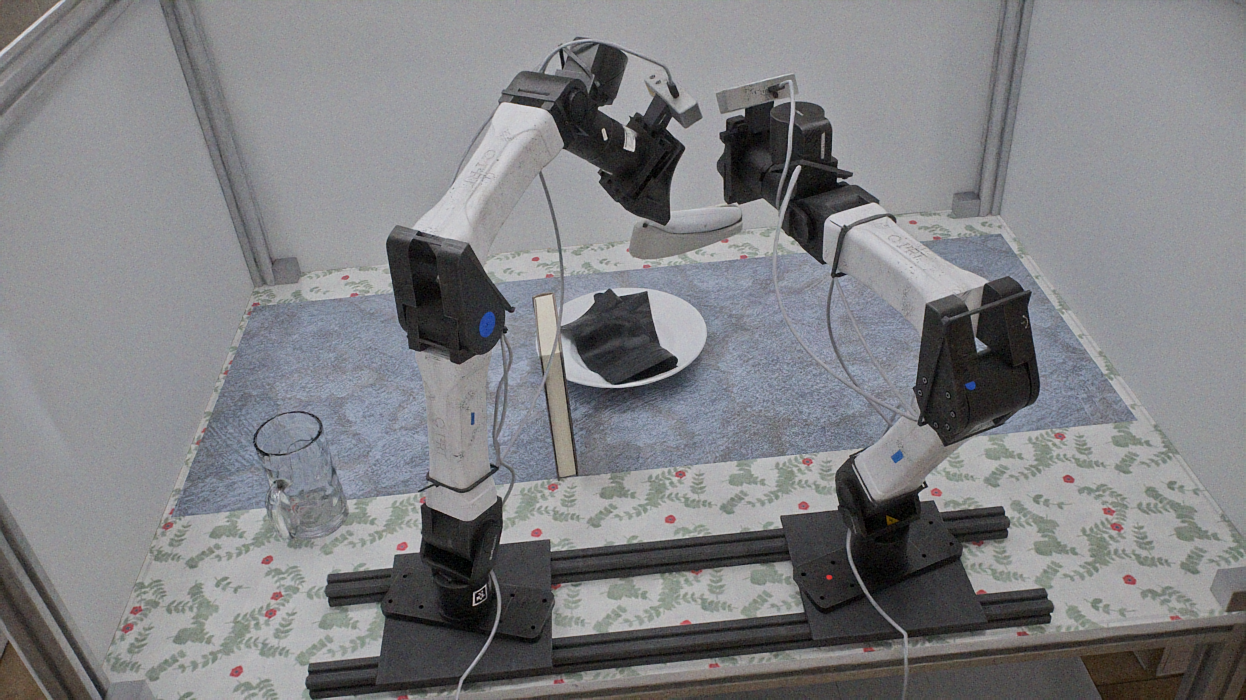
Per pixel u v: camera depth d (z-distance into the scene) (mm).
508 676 1190
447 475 1119
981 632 1200
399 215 1912
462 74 1765
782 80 1169
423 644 1197
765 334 1700
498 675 1187
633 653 1181
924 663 1228
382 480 1481
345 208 1896
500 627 1196
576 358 1650
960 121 1880
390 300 1865
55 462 1192
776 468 1445
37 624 1068
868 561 1204
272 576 1349
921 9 1754
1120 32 1456
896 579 1214
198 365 1635
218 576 1355
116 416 1349
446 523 1157
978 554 1295
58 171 1263
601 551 1302
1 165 1142
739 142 1194
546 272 1906
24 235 1174
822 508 1377
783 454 1466
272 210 1888
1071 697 1706
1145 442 1435
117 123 1435
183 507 1465
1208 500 1340
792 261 1875
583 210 1932
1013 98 1818
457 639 1200
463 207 1015
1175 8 1318
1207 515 1320
